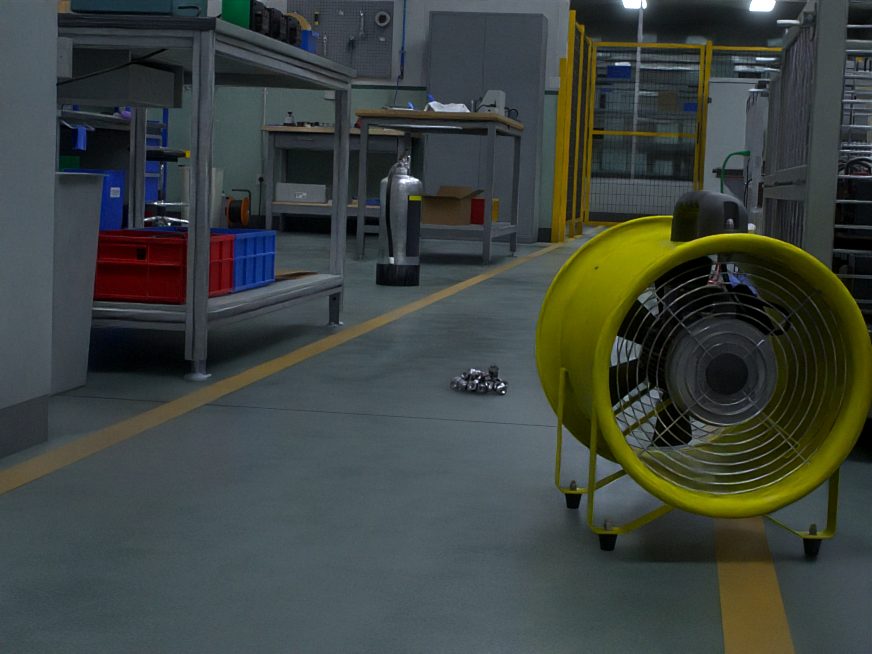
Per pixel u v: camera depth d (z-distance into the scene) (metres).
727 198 2.026
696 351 2.000
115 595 1.733
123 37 3.519
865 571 1.986
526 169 12.555
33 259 2.591
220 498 2.272
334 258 4.969
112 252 3.941
